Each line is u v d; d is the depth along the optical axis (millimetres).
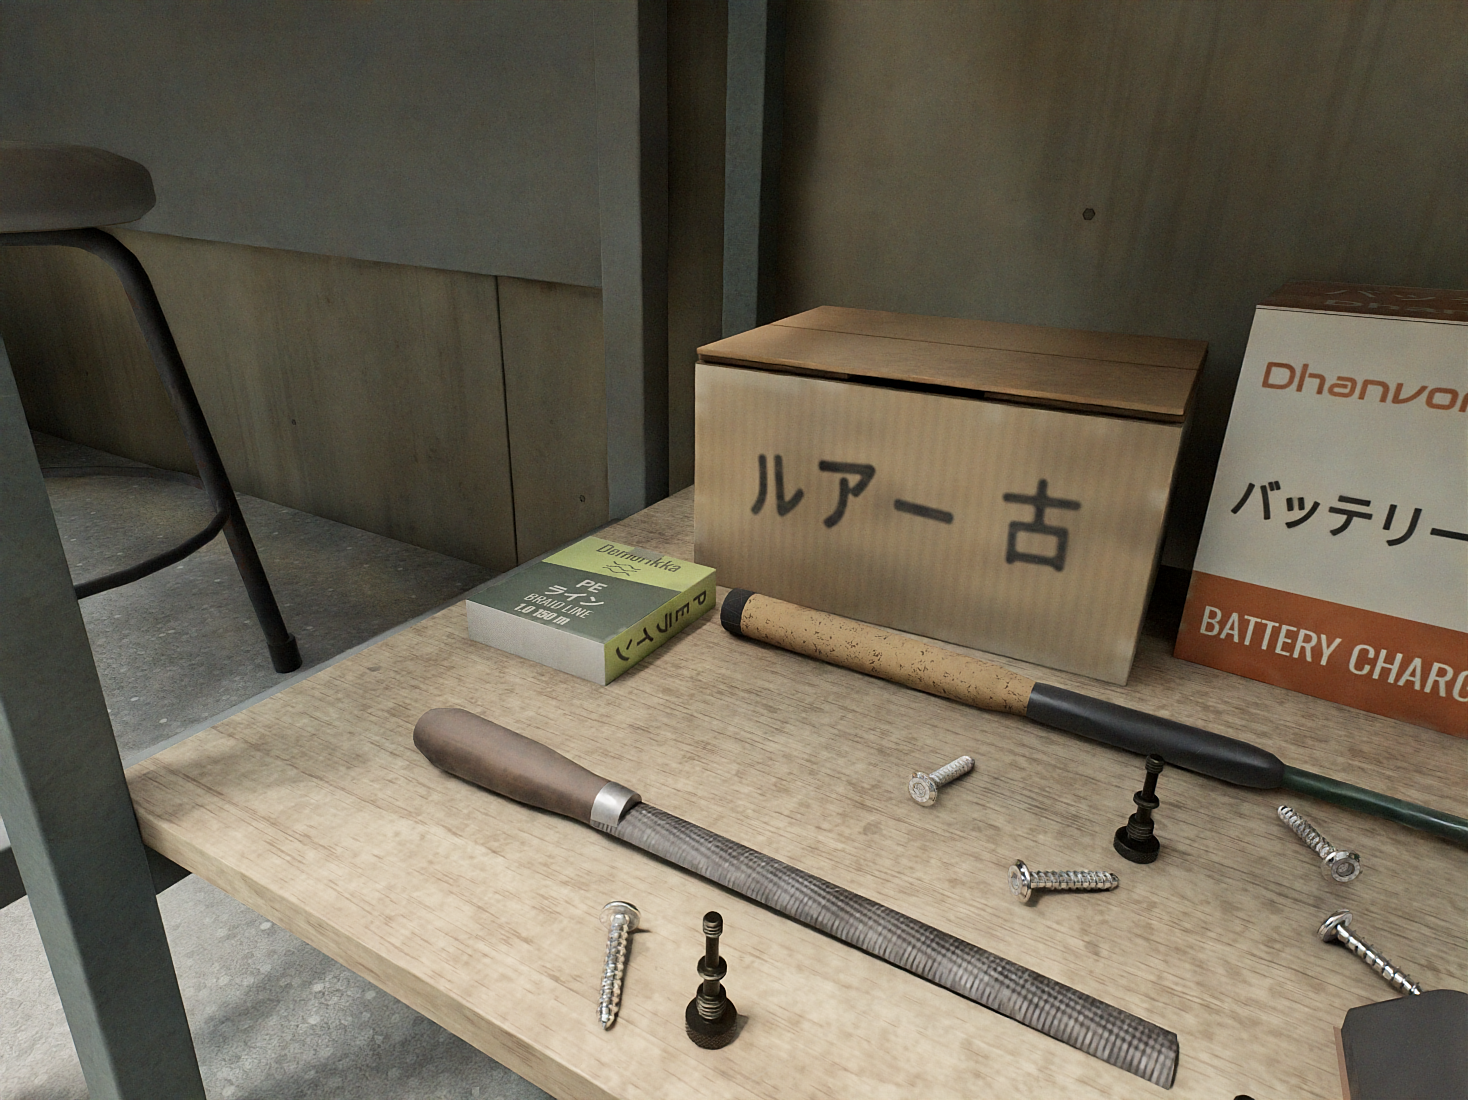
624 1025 303
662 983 318
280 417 1204
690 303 840
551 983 317
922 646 482
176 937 592
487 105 819
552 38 765
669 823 371
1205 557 503
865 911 336
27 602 342
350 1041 526
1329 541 468
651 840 366
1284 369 456
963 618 528
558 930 338
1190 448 669
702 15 749
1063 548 488
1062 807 406
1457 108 545
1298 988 324
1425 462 437
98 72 1076
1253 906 357
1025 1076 290
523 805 400
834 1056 294
